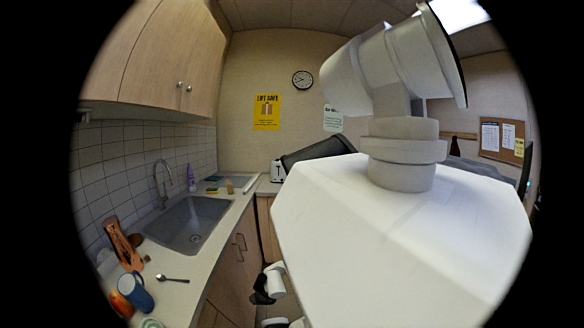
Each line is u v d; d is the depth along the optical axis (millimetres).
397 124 56
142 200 365
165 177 588
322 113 1442
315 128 1470
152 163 465
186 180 832
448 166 90
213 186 962
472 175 57
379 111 71
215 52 572
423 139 51
